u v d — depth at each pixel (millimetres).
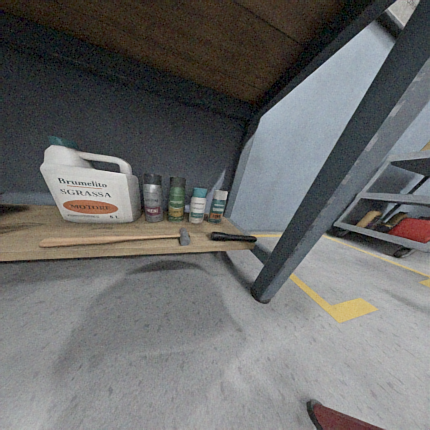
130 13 235
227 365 203
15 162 422
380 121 141
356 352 243
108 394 163
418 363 237
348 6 188
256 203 766
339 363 223
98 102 397
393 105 133
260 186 708
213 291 343
